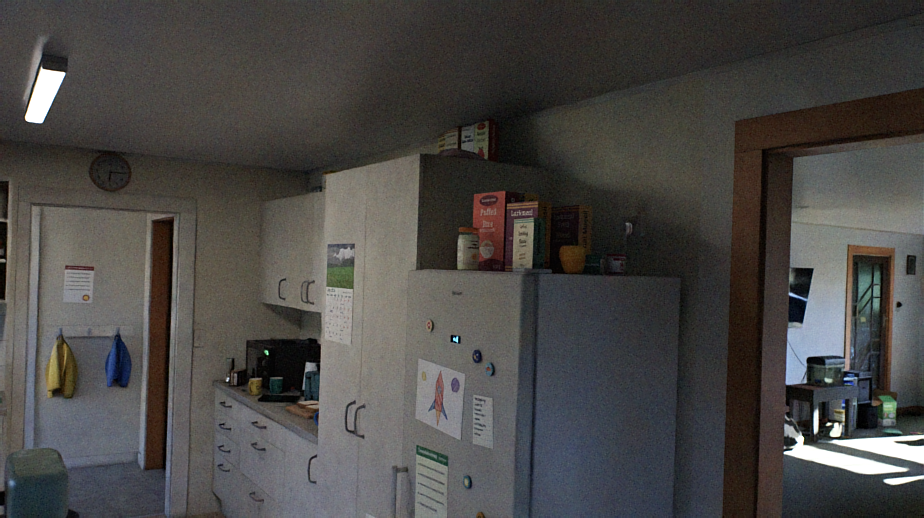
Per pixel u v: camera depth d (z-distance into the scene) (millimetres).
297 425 3805
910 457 7493
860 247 9368
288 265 4803
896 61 1950
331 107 3244
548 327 2173
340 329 3355
